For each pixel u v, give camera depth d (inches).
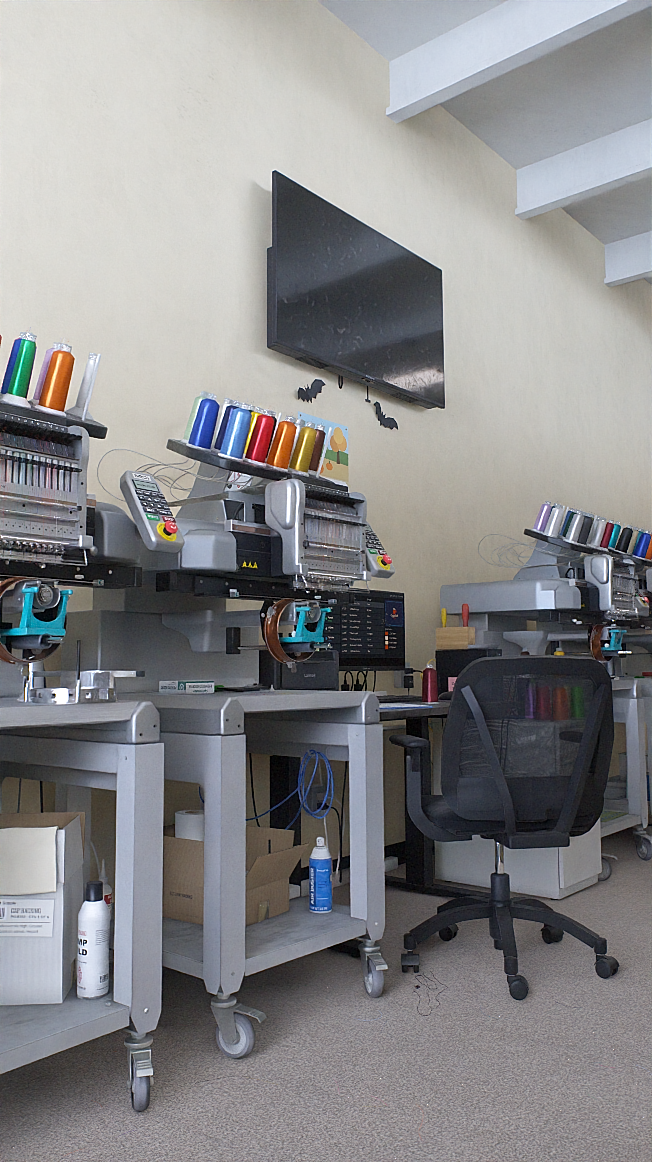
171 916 100.57
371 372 160.57
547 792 102.70
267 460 100.19
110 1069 81.94
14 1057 66.60
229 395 140.11
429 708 123.40
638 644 222.68
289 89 156.24
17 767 92.78
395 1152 67.66
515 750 101.86
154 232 130.67
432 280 178.23
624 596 165.78
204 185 139.01
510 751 101.85
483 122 201.10
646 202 236.41
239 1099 76.10
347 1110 74.10
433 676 135.73
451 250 194.36
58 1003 75.34
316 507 96.75
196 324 135.78
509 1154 67.29
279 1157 67.08
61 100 119.84
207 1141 69.40
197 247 137.01
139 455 125.85
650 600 188.96
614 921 128.05
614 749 242.02
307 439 101.70
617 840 186.88
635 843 183.64
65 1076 80.59
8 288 111.93
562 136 206.62
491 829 103.87
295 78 157.69
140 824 76.48
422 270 175.68
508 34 163.65
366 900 99.78
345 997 99.36
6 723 68.33
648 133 200.02
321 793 146.37
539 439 220.35
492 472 201.54
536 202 214.77
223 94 143.58
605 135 206.34
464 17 168.46
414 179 184.97
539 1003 97.24
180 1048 86.35
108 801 118.12
